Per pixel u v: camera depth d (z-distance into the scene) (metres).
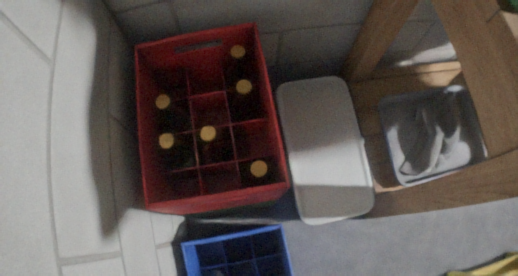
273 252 1.000
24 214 0.260
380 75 1.059
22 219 0.254
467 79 0.463
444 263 1.035
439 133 0.918
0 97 0.245
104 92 0.548
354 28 0.859
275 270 1.030
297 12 0.753
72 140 0.401
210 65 0.817
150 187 0.610
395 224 1.082
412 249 1.056
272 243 1.054
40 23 0.329
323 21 0.807
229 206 0.794
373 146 0.994
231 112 0.892
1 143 0.241
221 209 0.858
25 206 0.265
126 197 0.577
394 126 1.007
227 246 1.052
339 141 0.893
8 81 0.261
